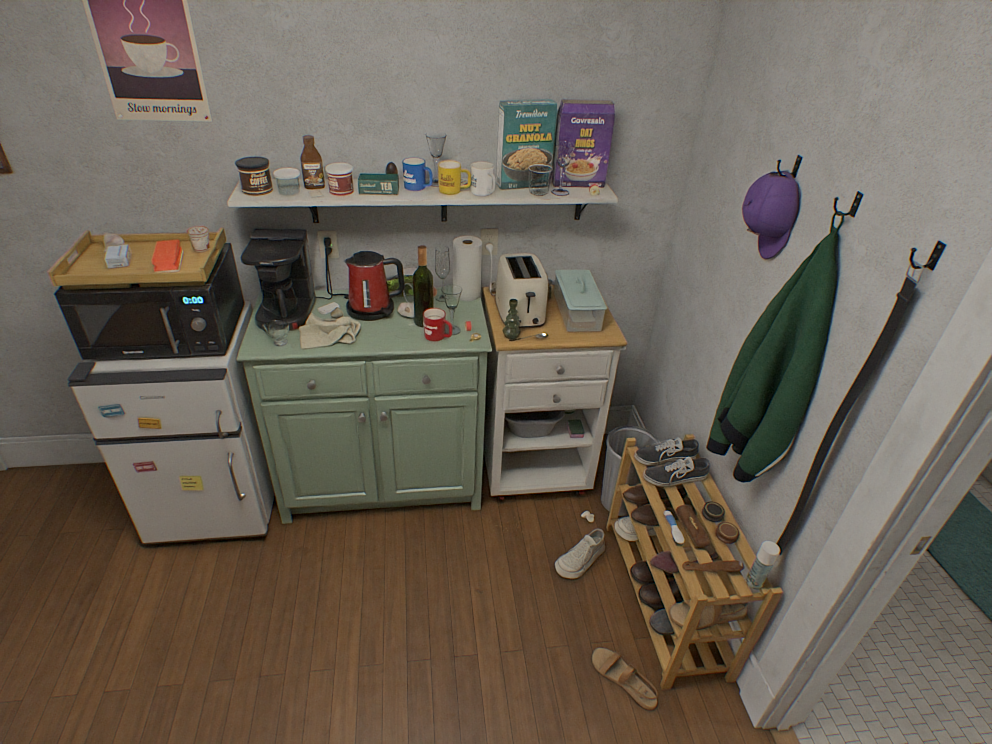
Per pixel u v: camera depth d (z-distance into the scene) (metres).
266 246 2.164
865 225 1.487
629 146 2.328
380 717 2.024
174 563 2.461
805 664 1.799
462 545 2.586
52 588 2.352
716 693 2.130
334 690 2.087
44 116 2.026
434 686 2.111
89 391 2.024
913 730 2.057
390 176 2.184
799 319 1.665
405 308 2.329
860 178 1.497
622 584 2.465
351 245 2.423
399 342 2.220
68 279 1.904
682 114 2.282
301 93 2.081
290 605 2.334
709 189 2.247
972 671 2.230
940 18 1.257
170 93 2.031
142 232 2.291
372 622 2.291
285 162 2.207
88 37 1.913
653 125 2.293
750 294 2.005
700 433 2.400
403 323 2.323
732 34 2.047
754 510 2.036
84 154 2.108
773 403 1.762
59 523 2.595
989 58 1.156
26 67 1.939
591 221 2.491
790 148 1.764
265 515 2.559
